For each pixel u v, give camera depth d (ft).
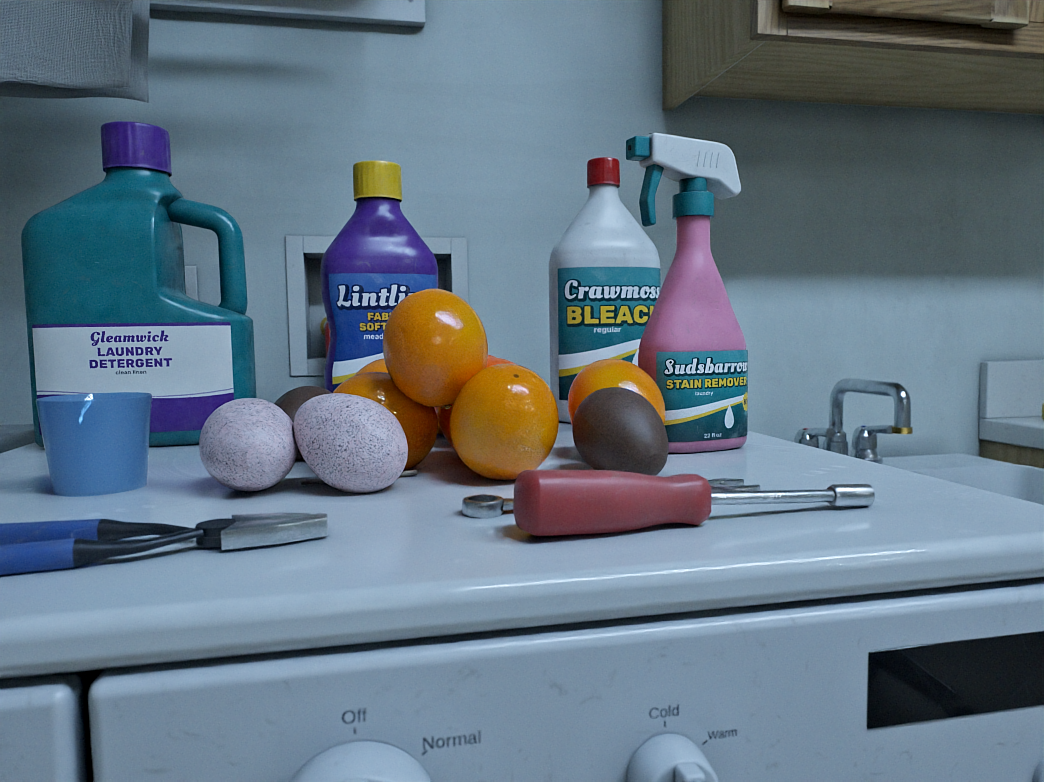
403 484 1.618
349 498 1.488
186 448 2.193
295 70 3.491
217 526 1.144
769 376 4.101
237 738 0.915
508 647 0.981
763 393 4.101
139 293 2.176
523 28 3.691
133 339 2.181
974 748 1.140
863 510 1.325
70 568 1.061
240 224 3.491
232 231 2.352
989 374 4.320
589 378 1.844
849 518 1.271
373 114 3.576
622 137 3.834
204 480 1.698
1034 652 1.148
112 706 0.882
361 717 0.944
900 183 4.178
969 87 3.804
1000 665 1.137
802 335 4.124
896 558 1.099
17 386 3.350
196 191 3.442
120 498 1.521
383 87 3.577
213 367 2.254
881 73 3.573
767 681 1.059
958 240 4.281
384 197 2.500
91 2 2.600
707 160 1.966
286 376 3.583
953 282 4.294
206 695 0.903
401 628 0.954
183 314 2.212
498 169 3.717
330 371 2.492
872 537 1.154
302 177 3.532
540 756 0.997
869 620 1.086
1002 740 1.150
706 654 1.036
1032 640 1.145
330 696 0.934
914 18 2.974
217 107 3.434
